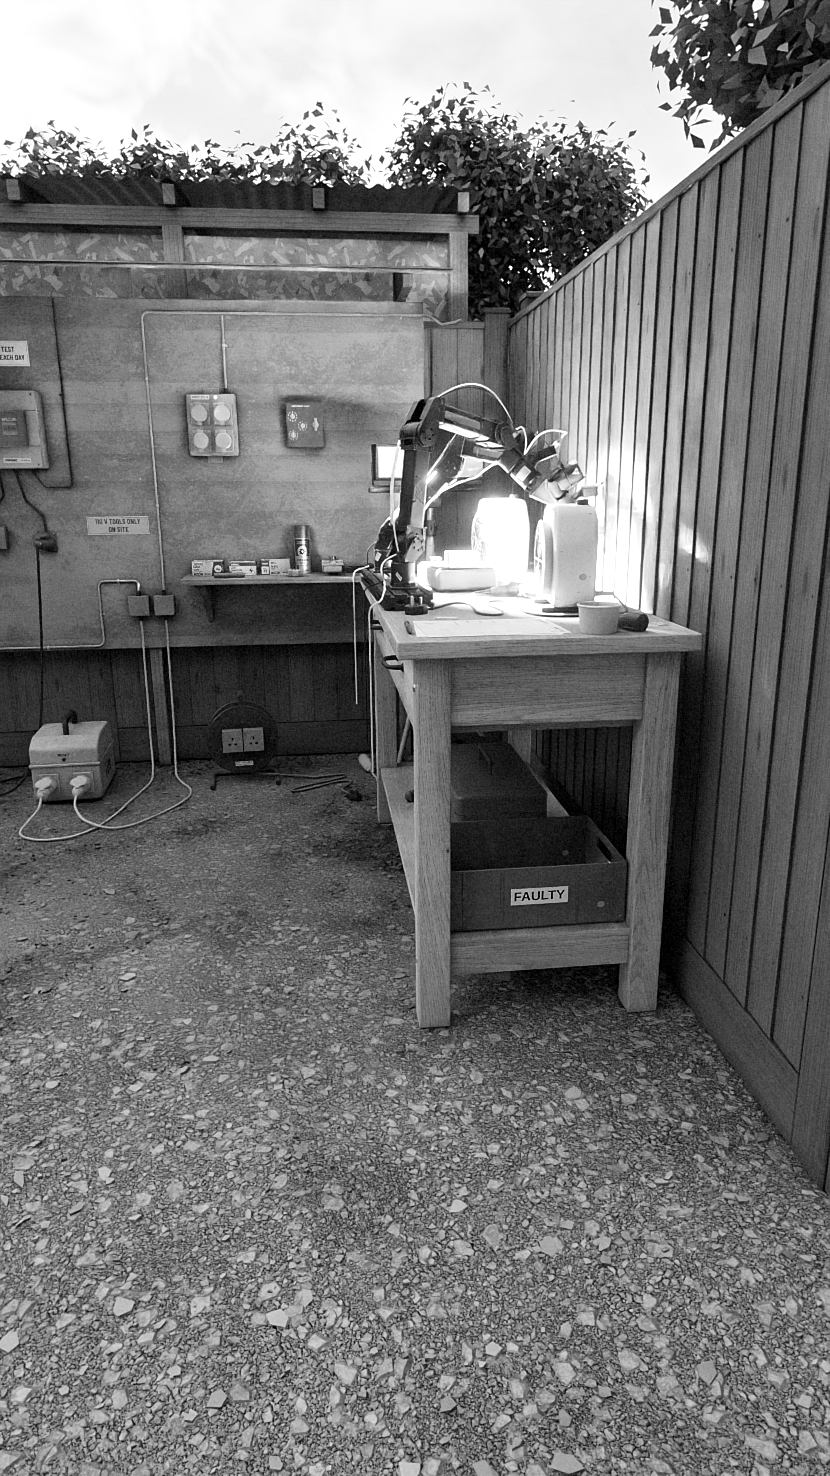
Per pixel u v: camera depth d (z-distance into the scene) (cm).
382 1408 119.7
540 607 214.7
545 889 200.5
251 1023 205.0
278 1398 120.7
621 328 236.6
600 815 270.3
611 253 242.1
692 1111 175.4
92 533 361.9
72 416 350.0
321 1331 130.4
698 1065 189.3
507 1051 194.2
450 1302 134.8
